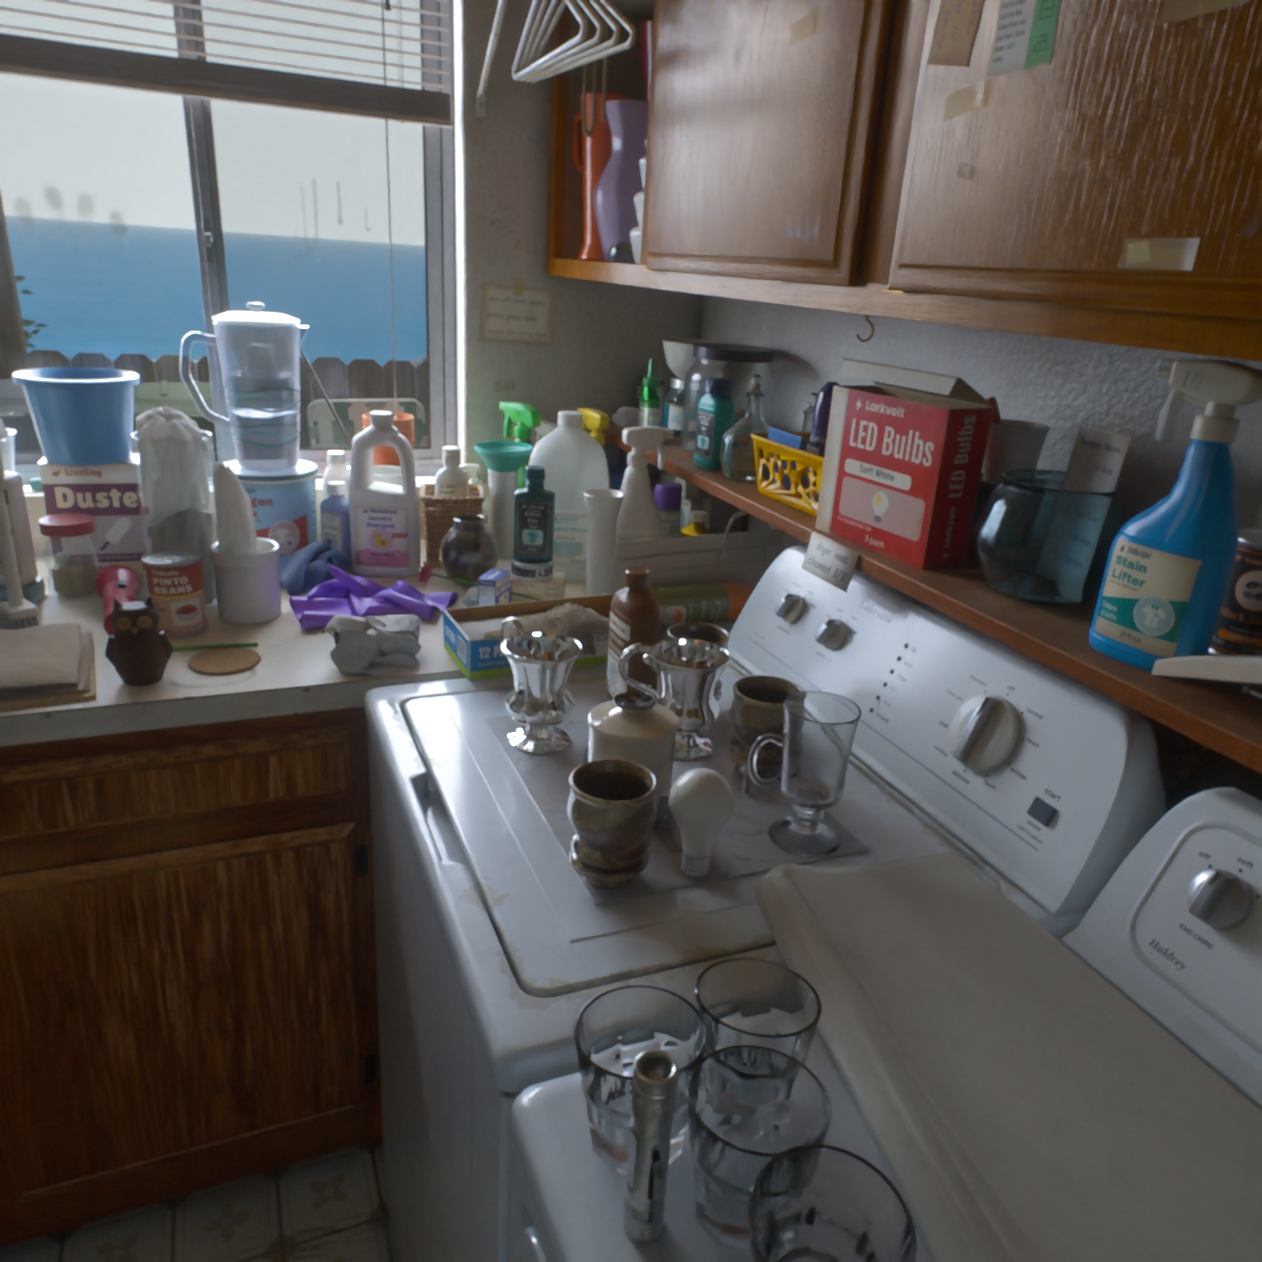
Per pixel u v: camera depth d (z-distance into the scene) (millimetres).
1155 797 925
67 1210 1454
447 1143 978
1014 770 996
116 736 1243
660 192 1357
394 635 1355
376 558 1703
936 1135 644
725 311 1955
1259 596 898
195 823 1322
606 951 829
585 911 875
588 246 1798
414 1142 1211
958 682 1090
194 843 1331
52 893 1263
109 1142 1420
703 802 879
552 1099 683
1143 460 1105
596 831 862
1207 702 831
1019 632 971
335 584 1569
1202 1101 699
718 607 1564
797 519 1351
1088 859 906
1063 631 978
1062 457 1209
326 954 1448
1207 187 630
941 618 1150
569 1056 734
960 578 1130
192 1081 1437
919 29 889
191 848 1321
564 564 1751
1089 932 865
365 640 1331
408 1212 1325
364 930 1480
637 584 1199
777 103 1072
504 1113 733
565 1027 746
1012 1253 576
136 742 1255
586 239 1802
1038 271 760
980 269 817
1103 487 1042
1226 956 771
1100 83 696
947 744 1077
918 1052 716
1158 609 866
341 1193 1629
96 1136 1409
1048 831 945
